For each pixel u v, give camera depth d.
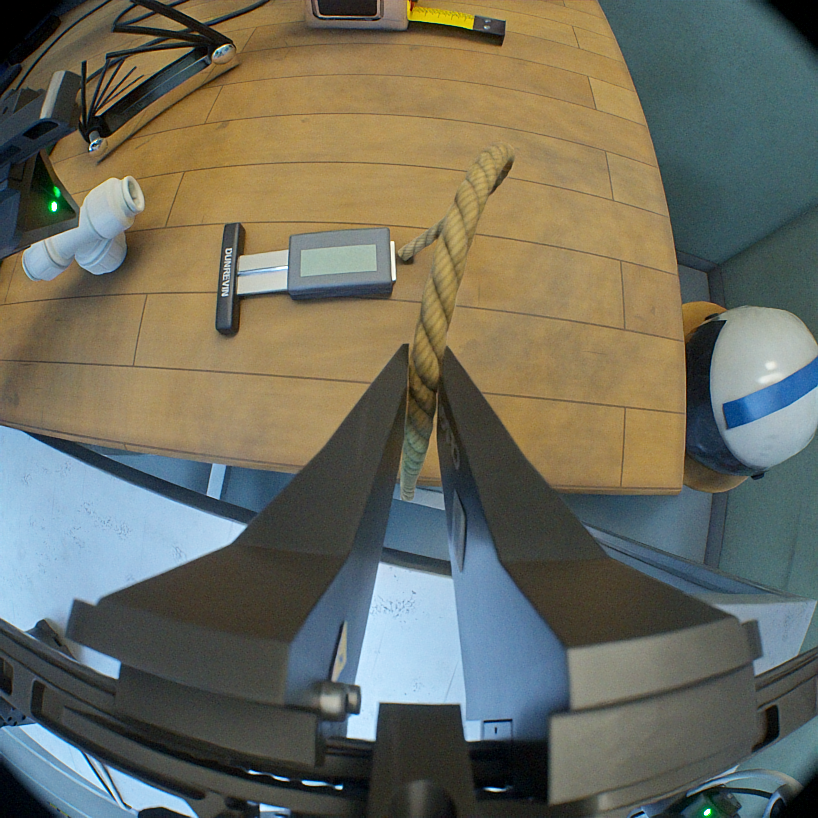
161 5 0.127
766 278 0.889
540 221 0.216
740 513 0.976
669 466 0.207
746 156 0.597
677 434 0.209
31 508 0.245
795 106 0.376
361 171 0.214
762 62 0.327
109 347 0.200
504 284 0.211
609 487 0.204
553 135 0.222
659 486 0.206
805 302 0.735
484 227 0.214
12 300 0.199
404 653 0.251
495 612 0.056
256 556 0.050
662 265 0.217
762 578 0.818
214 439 0.199
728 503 1.042
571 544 0.056
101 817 0.861
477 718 0.063
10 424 0.193
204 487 1.068
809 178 0.546
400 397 0.081
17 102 0.054
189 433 0.198
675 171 0.751
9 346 0.196
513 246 0.213
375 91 0.220
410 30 0.228
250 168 0.212
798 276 0.750
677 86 0.495
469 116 0.221
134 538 0.249
